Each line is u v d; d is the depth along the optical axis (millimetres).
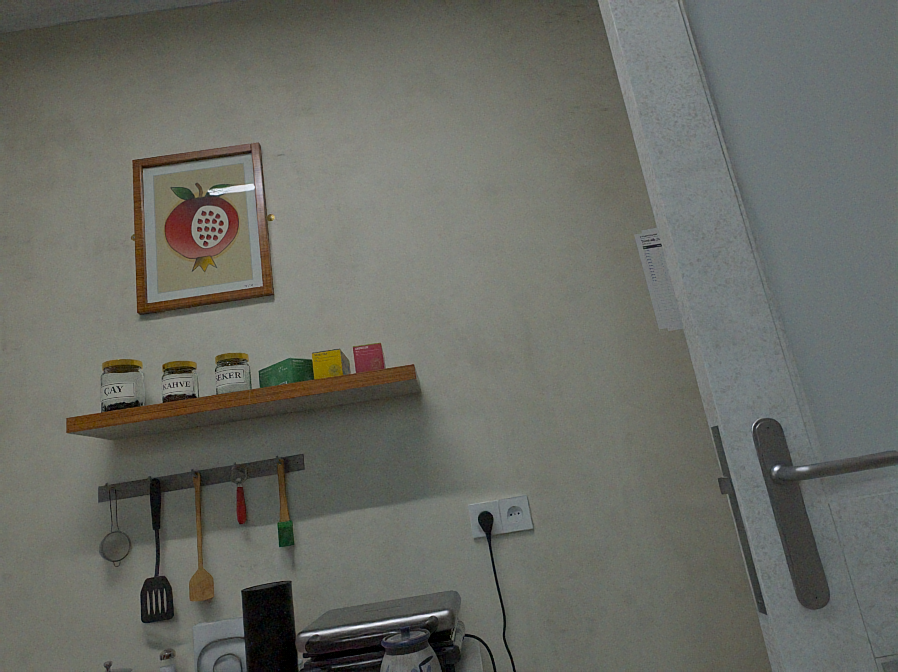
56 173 1782
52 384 1627
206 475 1562
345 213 1748
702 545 1523
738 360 847
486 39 1892
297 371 1488
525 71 1863
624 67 970
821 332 1657
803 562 776
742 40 1889
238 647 1383
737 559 1514
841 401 1611
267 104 1837
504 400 1614
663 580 1503
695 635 1472
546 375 1630
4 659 1463
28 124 1822
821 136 1806
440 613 1159
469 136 1809
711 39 1890
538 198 1758
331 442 1588
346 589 1499
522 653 1463
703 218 900
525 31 1899
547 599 1492
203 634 1387
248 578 1506
